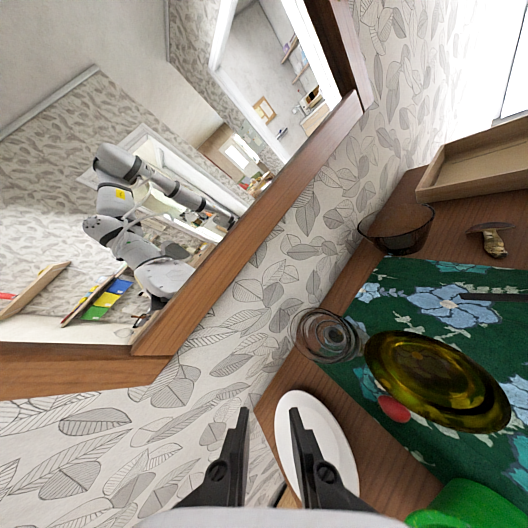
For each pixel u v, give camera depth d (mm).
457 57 367
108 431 143
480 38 420
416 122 332
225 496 58
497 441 117
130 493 171
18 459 113
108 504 160
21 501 120
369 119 241
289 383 244
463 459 122
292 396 215
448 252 211
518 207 192
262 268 196
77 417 127
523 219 183
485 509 85
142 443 164
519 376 127
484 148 262
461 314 168
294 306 253
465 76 428
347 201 263
